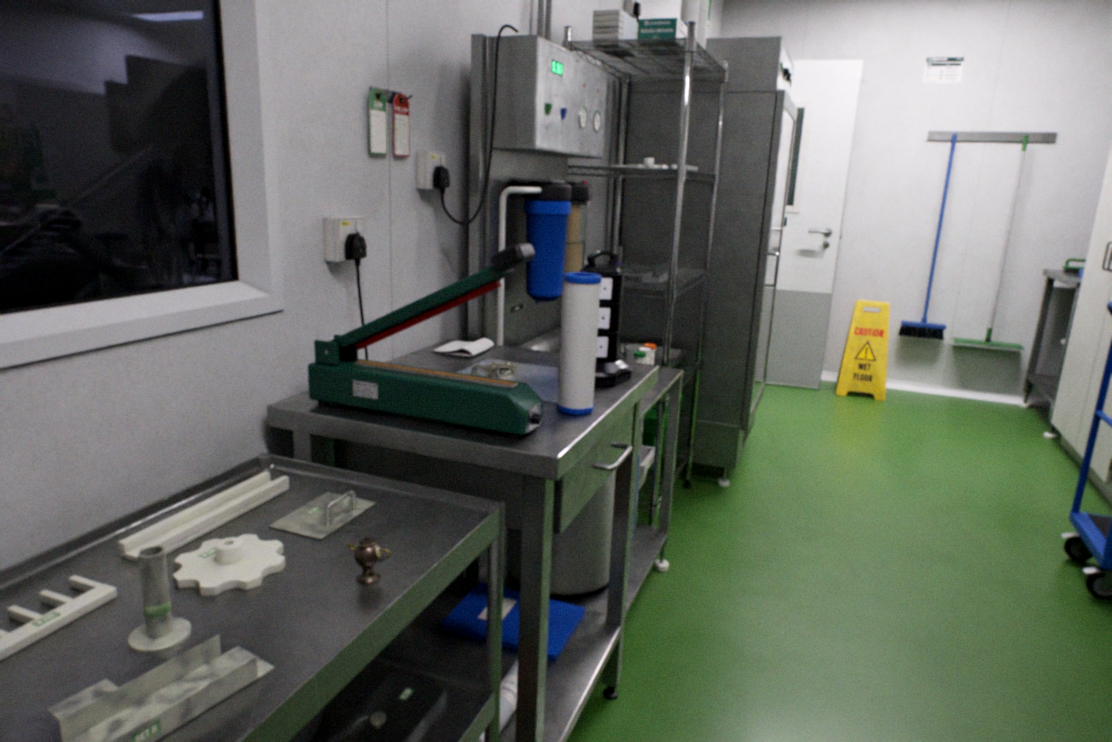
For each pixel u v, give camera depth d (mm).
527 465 1141
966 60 4505
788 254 4764
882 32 4634
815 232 4626
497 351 1788
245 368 1287
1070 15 4274
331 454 1548
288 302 1367
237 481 1180
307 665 748
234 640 783
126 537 989
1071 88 4347
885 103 4713
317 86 1367
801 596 2405
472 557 1013
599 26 2370
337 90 1420
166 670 705
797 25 4798
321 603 856
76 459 1013
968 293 4776
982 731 1829
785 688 1958
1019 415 4519
